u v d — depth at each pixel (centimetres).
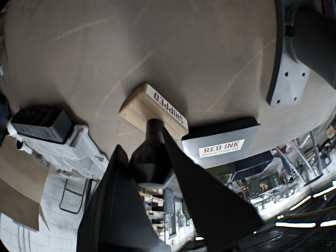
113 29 6.6
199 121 14.7
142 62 9.1
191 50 8.4
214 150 16.8
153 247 5.7
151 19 6.4
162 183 7.0
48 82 8.5
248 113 13.8
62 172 29.3
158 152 7.6
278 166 376.2
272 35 6.2
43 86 8.6
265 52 7.7
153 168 6.8
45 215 57.5
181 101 12.4
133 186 7.9
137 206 7.1
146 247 5.1
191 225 675.6
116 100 11.9
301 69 7.0
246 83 10.6
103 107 12.4
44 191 74.9
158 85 10.9
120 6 5.2
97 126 14.8
